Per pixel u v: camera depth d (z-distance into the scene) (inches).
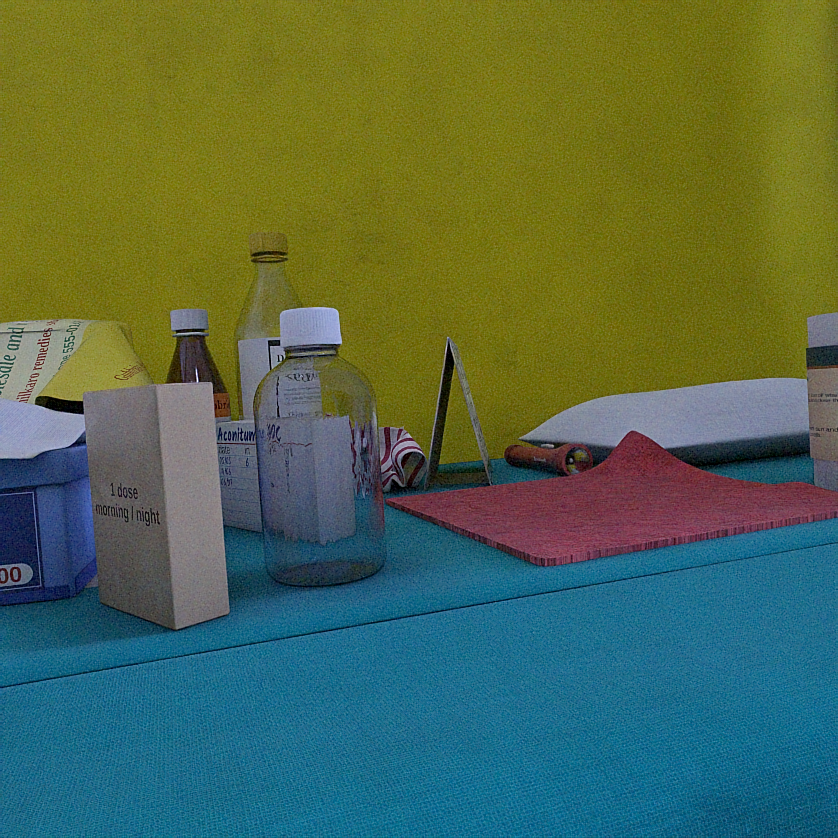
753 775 6.85
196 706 8.87
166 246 30.73
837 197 42.95
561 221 36.91
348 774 6.76
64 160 29.40
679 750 6.98
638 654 9.50
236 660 10.32
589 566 14.04
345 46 33.12
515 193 36.04
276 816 6.17
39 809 6.60
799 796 6.88
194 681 9.65
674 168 39.13
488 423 35.75
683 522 16.70
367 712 8.31
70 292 29.55
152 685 9.60
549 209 36.68
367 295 33.64
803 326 42.25
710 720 7.40
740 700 7.76
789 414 28.30
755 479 23.47
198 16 31.01
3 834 6.20
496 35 35.57
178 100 30.79
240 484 20.36
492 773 6.65
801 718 7.46
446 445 35.04
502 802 6.32
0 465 13.67
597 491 22.09
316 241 32.82
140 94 30.30
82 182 29.63
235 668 10.02
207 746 7.74
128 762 7.51
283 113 32.25
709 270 39.99
